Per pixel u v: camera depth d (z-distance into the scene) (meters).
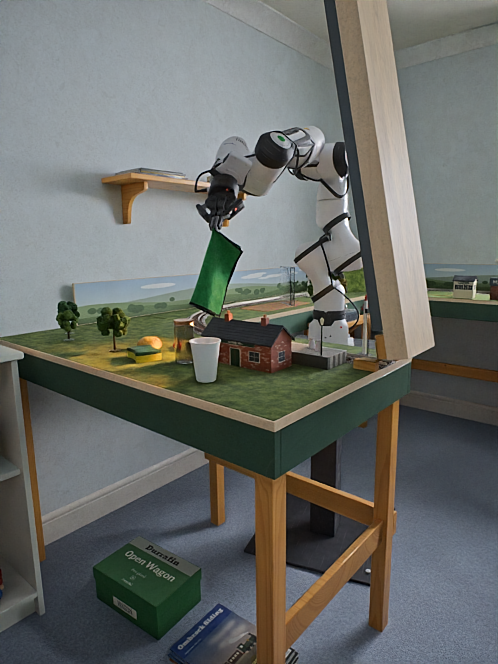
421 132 2.932
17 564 1.506
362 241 1.044
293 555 1.692
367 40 0.986
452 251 2.917
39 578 1.426
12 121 1.540
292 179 2.772
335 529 1.805
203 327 1.666
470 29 2.593
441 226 2.938
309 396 0.908
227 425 0.858
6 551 1.559
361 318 2.313
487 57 2.633
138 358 1.186
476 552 1.710
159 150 2.009
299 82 2.721
